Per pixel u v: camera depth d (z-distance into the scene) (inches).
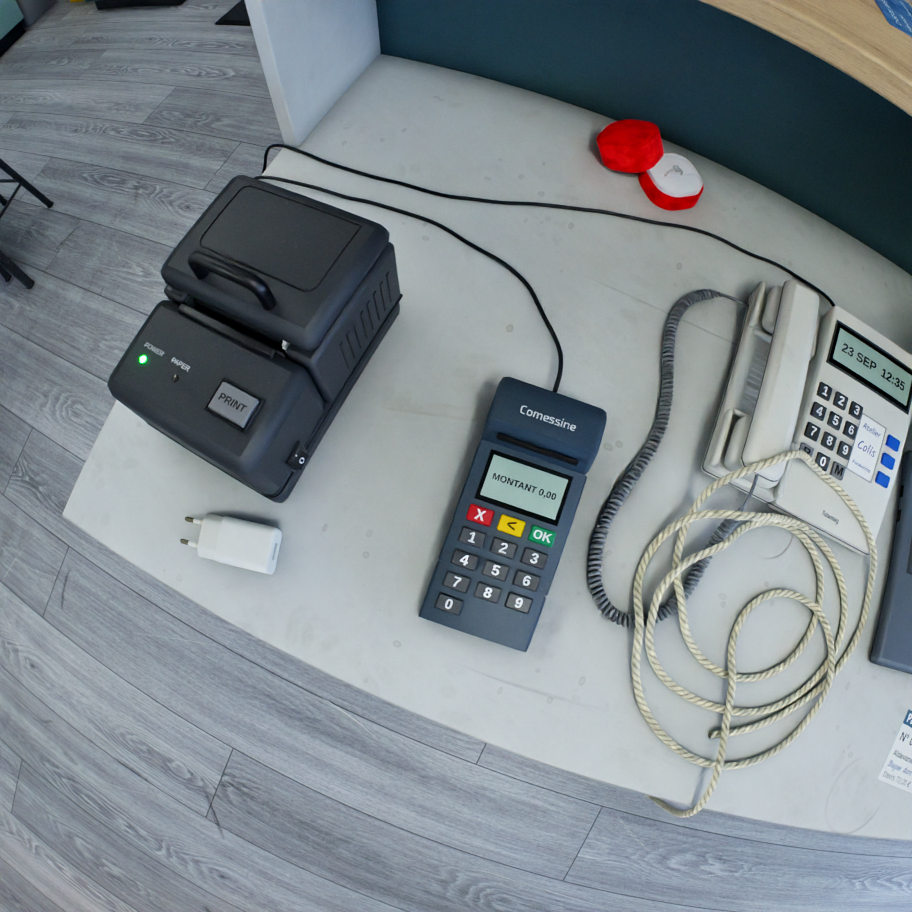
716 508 18.53
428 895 38.83
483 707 16.71
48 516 46.28
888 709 16.55
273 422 14.70
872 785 15.71
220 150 57.93
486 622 16.69
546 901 38.81
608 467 18.81
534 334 19.98
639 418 19.28
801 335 17.67
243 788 40.87
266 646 44.33
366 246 15.09
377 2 20.97
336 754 42.16
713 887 38.83
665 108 21.31
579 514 18.38
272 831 39.92
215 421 14.56
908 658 16.46
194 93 61.09
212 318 15.19
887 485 17.60
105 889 36.39
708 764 15.98
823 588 17.58
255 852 39.22
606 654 17.22
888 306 21.16
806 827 15.41
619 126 21.24
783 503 17.96
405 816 40.90
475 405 19.24
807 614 17.58
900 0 10.56
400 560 17.85
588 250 21.01
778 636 17.38
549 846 40.36
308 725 42.72
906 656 16.48
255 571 17.60
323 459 18.62
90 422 48.88
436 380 19.43
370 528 18.09
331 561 17.77
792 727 16.50
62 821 38.09
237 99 60.47
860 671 16.99
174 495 18.14
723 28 16.24
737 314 20.54
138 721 41.83
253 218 15.29
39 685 41.84
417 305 20.16
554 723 16.61
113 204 55.97
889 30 9.67
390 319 19.03
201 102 60.50
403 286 20.36
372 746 42.48
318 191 21.50
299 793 41.06
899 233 20.23
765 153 20.85
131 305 52.28
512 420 16.80
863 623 17.23
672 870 39.52
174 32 65.85
